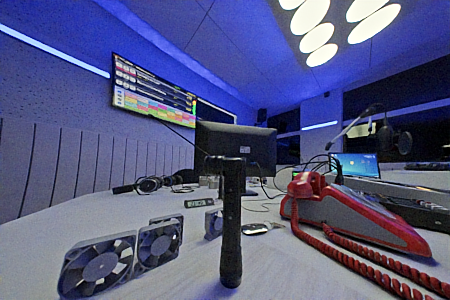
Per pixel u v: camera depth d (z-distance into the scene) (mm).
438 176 1375
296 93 3076
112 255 155
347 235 292
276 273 172
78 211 426
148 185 677
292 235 275
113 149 1667
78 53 1551
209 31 1809
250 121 3701
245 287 151
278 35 1849
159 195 667
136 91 1788
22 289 171
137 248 172
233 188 155
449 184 1341
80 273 148
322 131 3073
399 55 2295
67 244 249
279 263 190
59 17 1516
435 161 2310
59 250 233
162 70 2110
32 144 1340
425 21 1895
